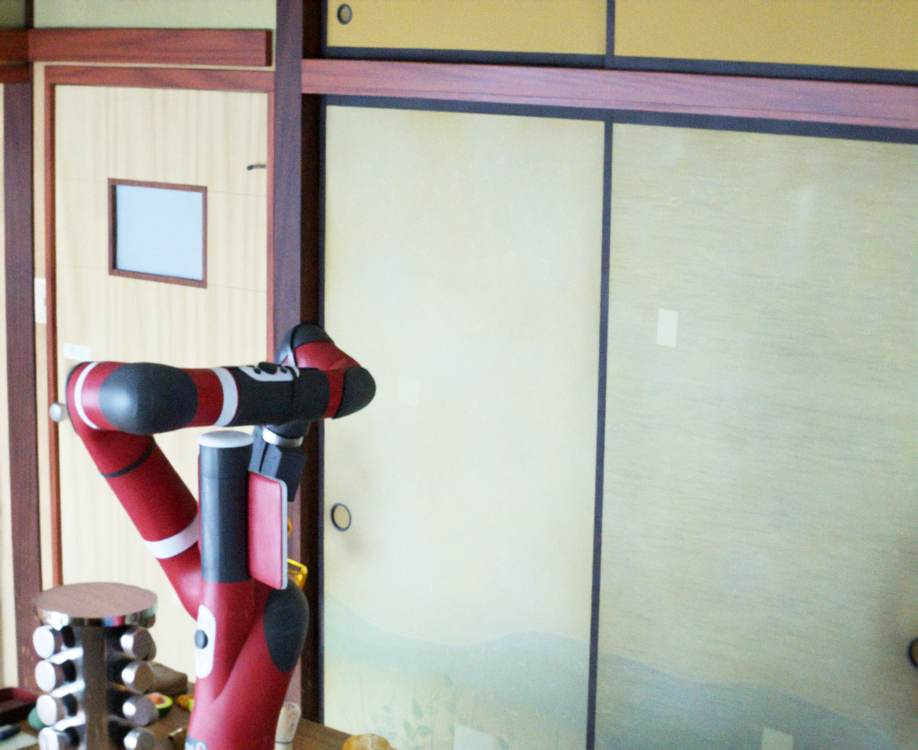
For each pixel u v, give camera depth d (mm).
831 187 3706
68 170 5100
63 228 5140
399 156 4428
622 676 4163
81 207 5084
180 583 3218
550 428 4251
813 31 3686
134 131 4918
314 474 4705
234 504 3018
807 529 3831
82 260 5106
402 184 4432
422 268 4425
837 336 3738
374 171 4481
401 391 4509
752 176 3814
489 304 4316
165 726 3569
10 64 5109
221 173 4736
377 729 4692
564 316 4191
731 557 3953
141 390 2937
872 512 3734
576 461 4217
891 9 3574
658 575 4073
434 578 4516
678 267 3950
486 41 4232
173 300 4899
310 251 4603
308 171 4565
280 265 4624
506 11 4187
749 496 3909
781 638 3899
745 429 3896
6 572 5481
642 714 4142
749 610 3940
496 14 4205
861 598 3771
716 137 3855
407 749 4637
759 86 3751
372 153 4478
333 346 3300
